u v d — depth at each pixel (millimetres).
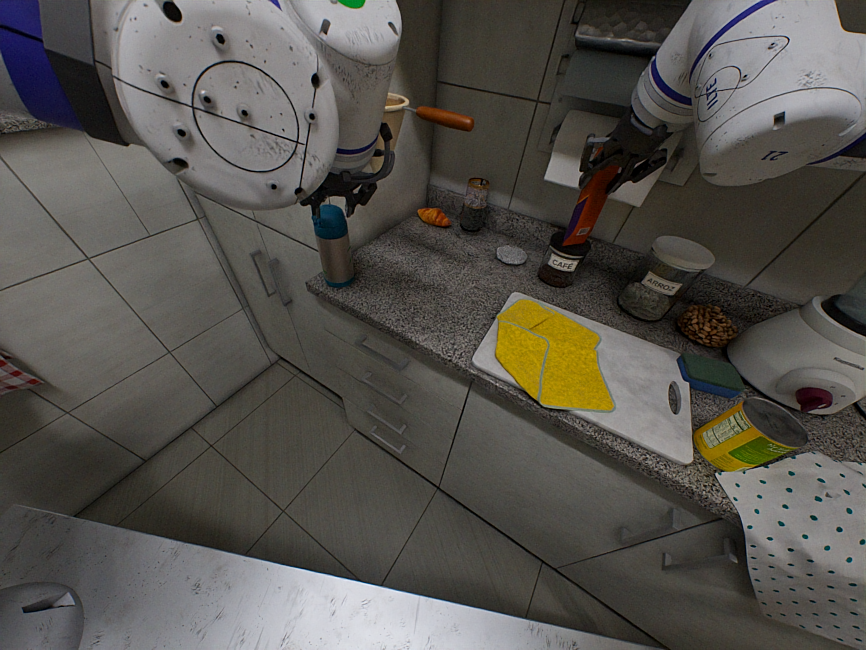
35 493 965
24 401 849
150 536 518
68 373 903
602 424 504
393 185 843
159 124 140
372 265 781
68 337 868
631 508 591
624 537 630
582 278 810
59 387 900
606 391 547
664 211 713
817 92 242
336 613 470
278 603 473
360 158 386
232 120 152
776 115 254
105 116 148
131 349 1016
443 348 606
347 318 750
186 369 1211
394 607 480
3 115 643
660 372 590
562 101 689
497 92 751
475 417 702
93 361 942
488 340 615
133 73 128
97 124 152
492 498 929
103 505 1125
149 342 1053
